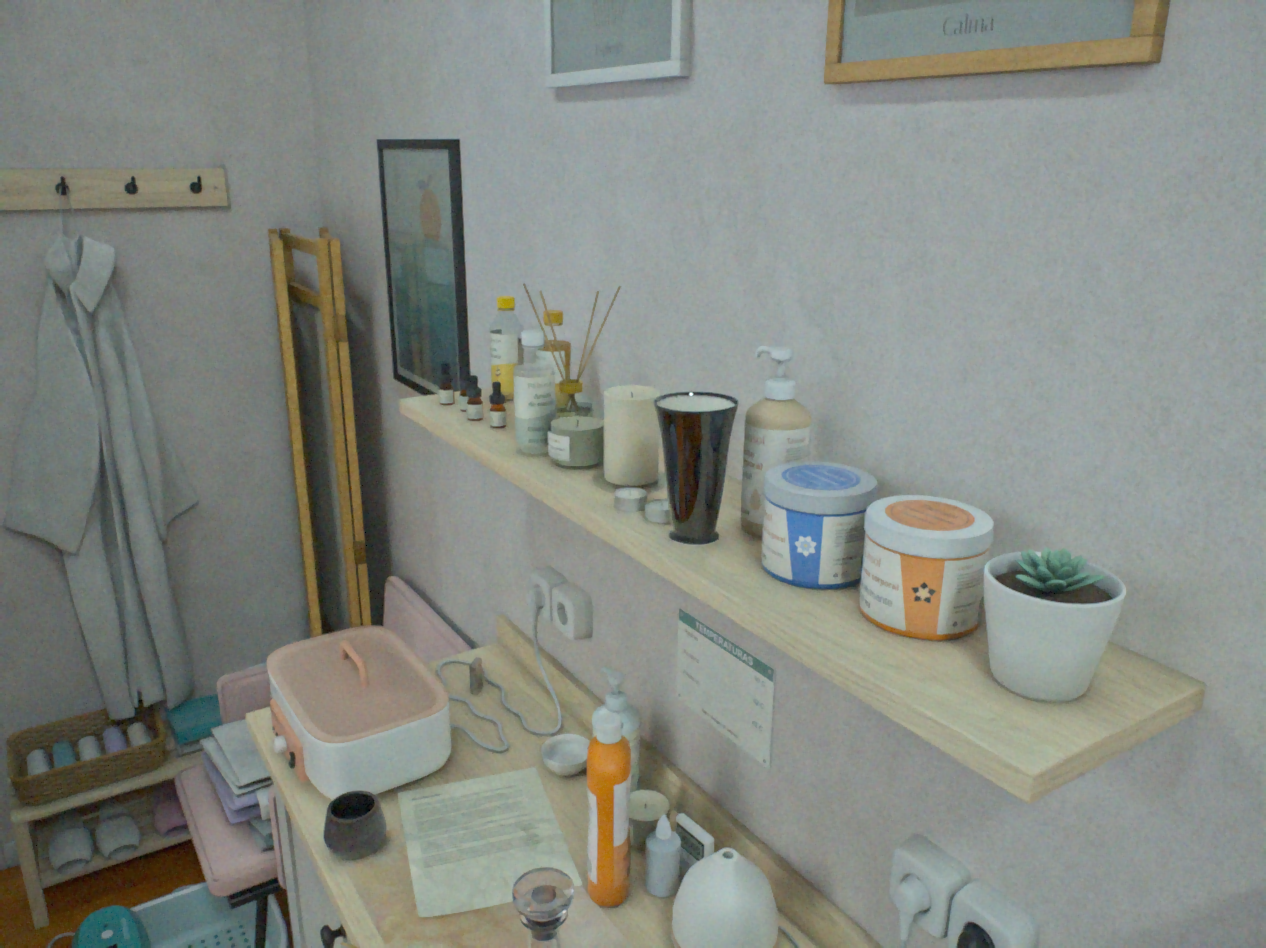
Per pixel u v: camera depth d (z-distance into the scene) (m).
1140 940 0.853
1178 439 0.754
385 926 1.238
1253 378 0.701
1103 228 0.777
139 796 2.628
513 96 1.563
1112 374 0.791
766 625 0.869
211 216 2.400
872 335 1.002
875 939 1.152
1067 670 0.719
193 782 2.151
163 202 2.319
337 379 2.240
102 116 2.221
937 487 0.962
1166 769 0.807
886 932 1.133
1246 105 0.677
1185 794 0.796
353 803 1.400
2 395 2.256
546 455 1.315
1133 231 0.757
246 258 2.469
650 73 1.219
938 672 0.777
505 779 1.531
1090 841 0.880
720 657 1.324
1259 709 0.736
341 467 2.300
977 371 0.900
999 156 0.845
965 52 0.837
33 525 2.334
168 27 2.246
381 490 2.492
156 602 2.418
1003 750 0.677
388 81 2.001
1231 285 0.704
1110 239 0.774
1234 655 0.745
